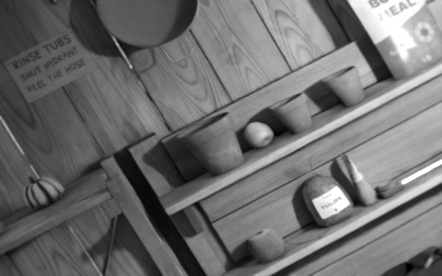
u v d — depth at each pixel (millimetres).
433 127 2557
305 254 2387
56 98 2508
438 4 2524
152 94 2546
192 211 2351
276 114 2366
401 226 2574
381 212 2406
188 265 2610
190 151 2464
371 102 2325
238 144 2364
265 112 2483
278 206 2514
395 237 2574
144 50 2530
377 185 2550
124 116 2541
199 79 2561
